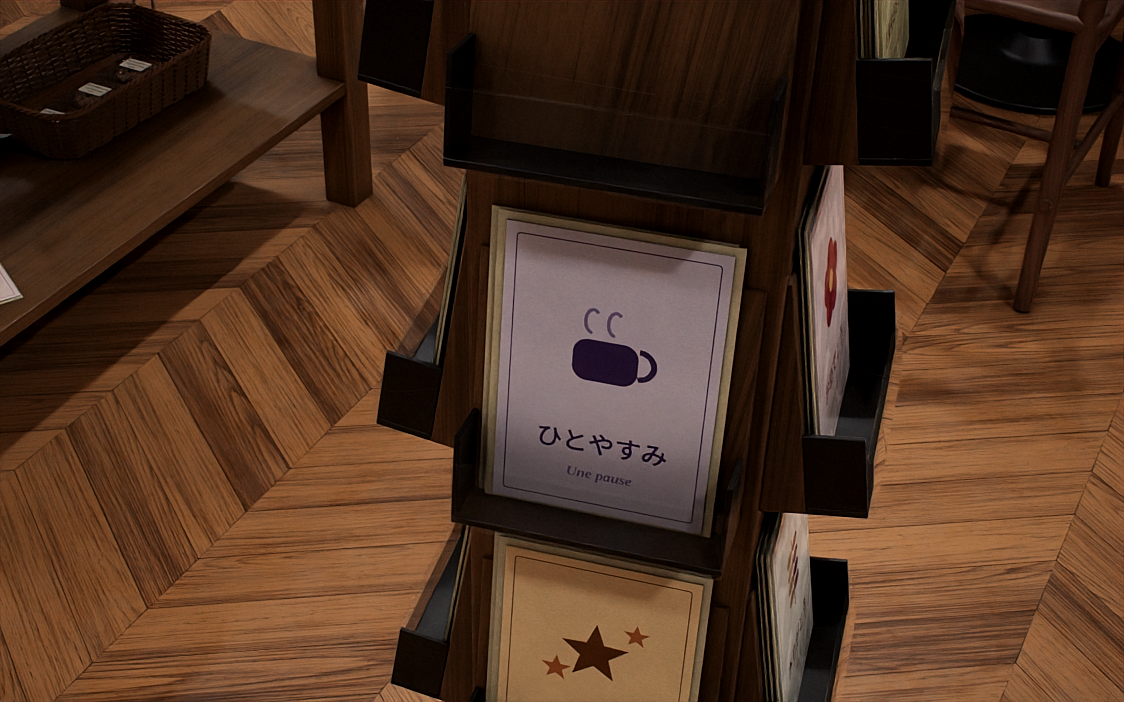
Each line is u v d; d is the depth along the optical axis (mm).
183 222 2544
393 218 2567
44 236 2099
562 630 877
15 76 2361
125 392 2198
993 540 2003
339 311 2361
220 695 1776
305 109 2389
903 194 2662
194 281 2414
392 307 2372
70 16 2621
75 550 1952
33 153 2268
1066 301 2424
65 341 2288
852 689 1804
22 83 2373
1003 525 2025
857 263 2494
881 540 1998
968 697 1798
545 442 794
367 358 2272
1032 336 2351
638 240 735
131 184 2208
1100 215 2624
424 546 1971
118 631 1848
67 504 2017
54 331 2306
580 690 892
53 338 2293
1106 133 2639
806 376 785
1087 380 2269
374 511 2019
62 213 2145
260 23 3119
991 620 1894
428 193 2631
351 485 2057
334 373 2243
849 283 2450
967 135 2827
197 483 2054
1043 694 1804
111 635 1843
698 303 740
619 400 773
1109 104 2548
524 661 893
